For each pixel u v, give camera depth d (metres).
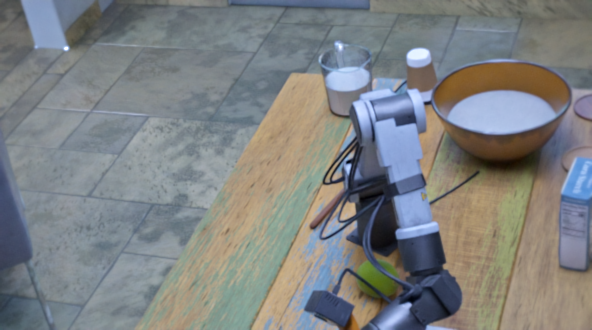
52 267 3.049
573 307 1.578
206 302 1.695
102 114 3.718
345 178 1.645
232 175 1.975
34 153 3.566
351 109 1.443
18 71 4.066
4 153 2.652
